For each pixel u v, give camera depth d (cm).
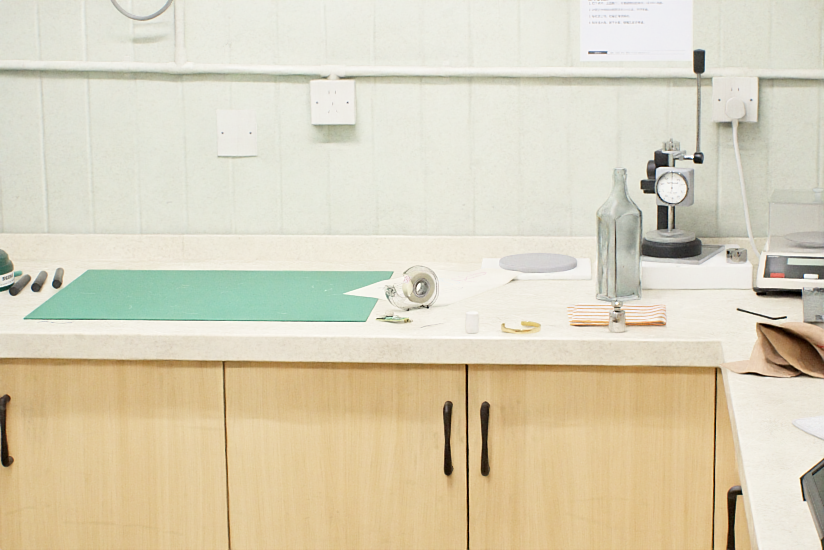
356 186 404.5
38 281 380.6
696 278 372.5
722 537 341.8
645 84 394.3
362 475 346.7
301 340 340.6
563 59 395.1
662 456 340.3
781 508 243.7
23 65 405.2
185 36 402.5
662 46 392.4
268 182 406.3
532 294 370.8
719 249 384.0
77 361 348.5
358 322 349.5
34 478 353.5
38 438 352.0
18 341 346.2
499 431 342.6
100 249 411.1
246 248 407.7
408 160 402.3
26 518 355.1
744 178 395.6
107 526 353.7
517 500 344.5
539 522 344.8
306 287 378.6
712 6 390.0
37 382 350.0
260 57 401.6
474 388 341.6
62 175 410.7
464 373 341.3
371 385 343.5
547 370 339.6
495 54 396.4
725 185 396.3
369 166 403.4
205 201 408.5
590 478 342.4
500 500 344.9
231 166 406.6
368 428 345.0
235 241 407.6
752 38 390.3
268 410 346.4
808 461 263.0
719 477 339.9
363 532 348.7
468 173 401.5
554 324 345.7
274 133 404.3
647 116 395.4
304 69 399.1
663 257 375.5
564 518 344.2
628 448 340.6
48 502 354.0
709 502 340.9
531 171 400.0
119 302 367.5
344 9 398.0
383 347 339.3
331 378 344.0
